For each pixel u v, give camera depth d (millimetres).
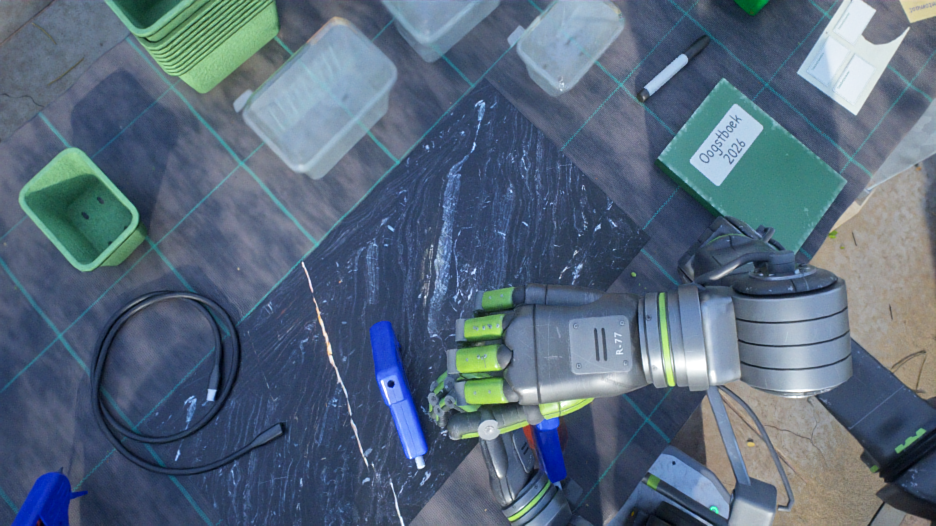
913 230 1564
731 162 731
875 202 1580
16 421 661
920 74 782
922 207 1580
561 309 367
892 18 800
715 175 727
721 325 335
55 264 701
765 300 313
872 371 493
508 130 750
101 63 757
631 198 735
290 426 663
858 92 773
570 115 758
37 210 669
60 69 1619
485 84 764
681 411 675
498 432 383
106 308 690
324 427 664
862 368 498
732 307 334
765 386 323
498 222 722
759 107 766
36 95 1600
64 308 690
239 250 710
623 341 352
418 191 729
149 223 715
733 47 786
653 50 782
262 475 651
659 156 731
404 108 756
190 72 698
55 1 1669
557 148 746
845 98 771
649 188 738
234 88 757
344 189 729
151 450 656
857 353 502
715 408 343
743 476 333
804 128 761
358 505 646
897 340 1497
